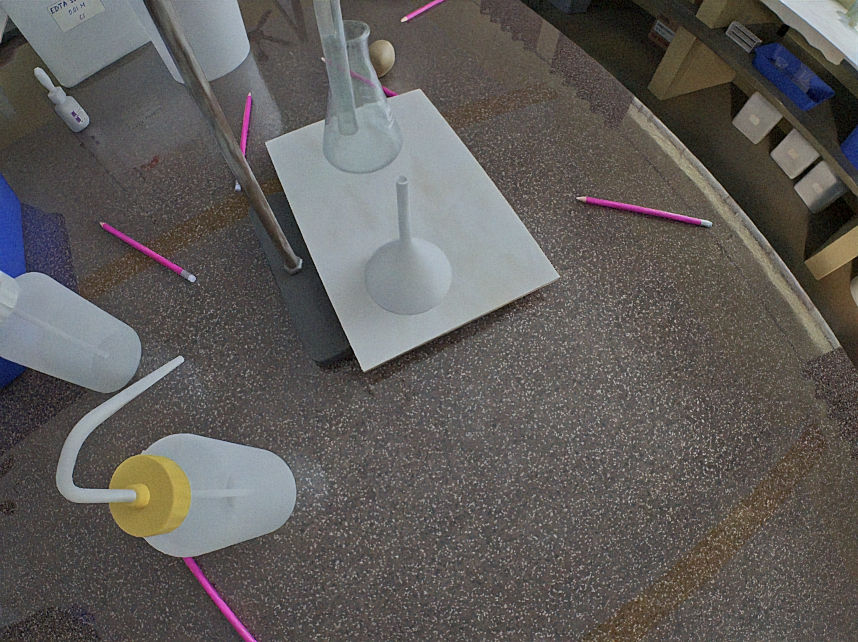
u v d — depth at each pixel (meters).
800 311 0.421
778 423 0.368
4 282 0.207
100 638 0.256
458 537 0.320
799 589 0.304
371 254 0.377
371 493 0.329
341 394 0.358
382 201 0.399
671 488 0.341
